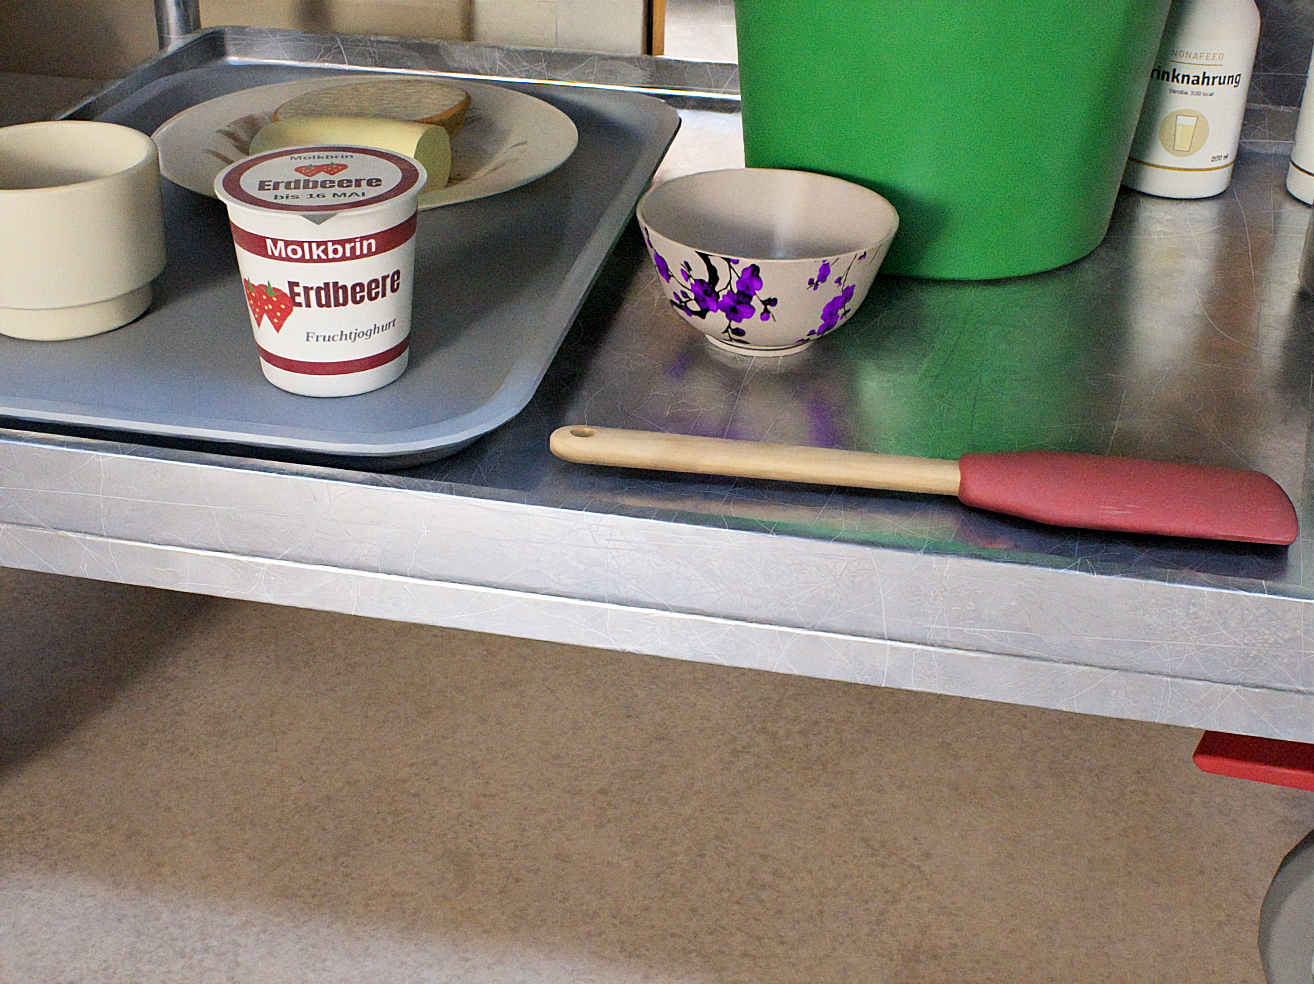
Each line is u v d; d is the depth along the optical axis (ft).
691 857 2.307
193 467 1.663
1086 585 1.525
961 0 2.056
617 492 1.772
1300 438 1.912
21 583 2.865
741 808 2.398
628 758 2.491
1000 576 1.539
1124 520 1.682
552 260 2.296
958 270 2.276
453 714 2.575
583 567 1.627
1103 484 1.726
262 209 1.782
